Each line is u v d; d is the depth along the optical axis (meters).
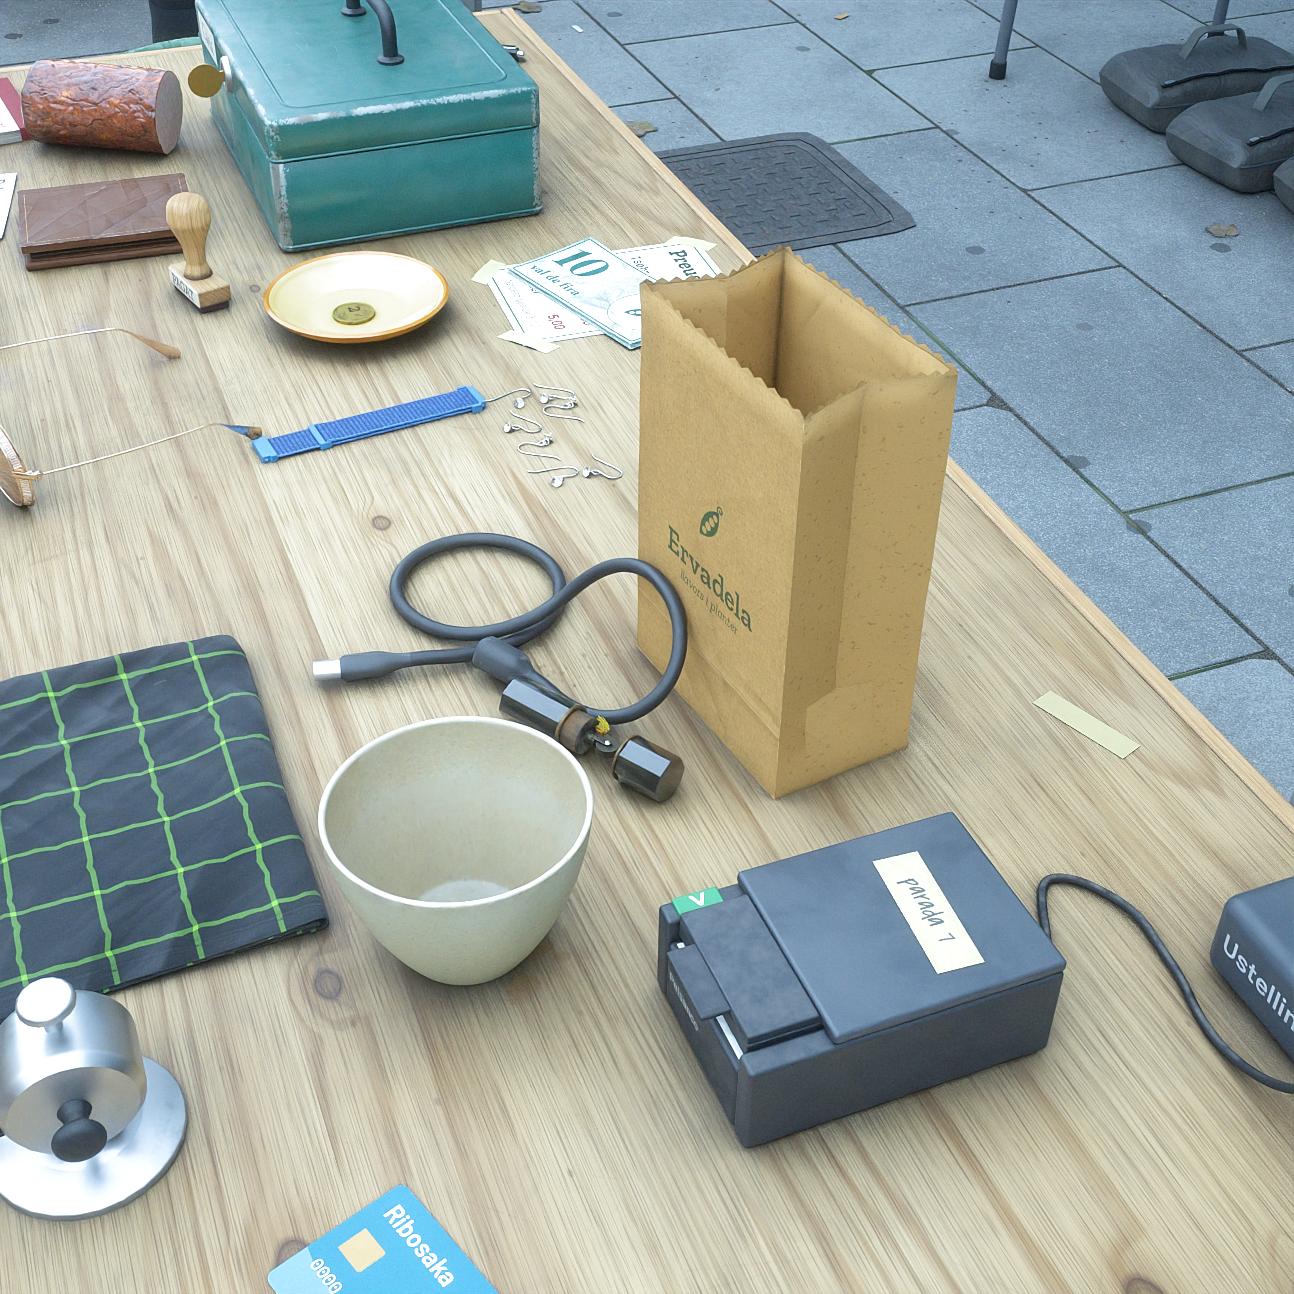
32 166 1.234
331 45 1.178
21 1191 0.579
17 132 1.264
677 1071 0.626
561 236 1.157
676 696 0.789
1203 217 2.914
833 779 0.747
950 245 2.822
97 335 1.044
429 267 1.081
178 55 1.407
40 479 0.921
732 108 3.265
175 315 1.065
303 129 1.084
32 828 0.705
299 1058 0.628
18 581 0.851
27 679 0.769
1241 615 2.058
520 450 0.948
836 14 3.675
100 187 1.166
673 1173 0.593
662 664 0.798
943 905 0.623
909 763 0.755
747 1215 0.580
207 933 0.665
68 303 1.075
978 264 2.769
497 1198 0.584
